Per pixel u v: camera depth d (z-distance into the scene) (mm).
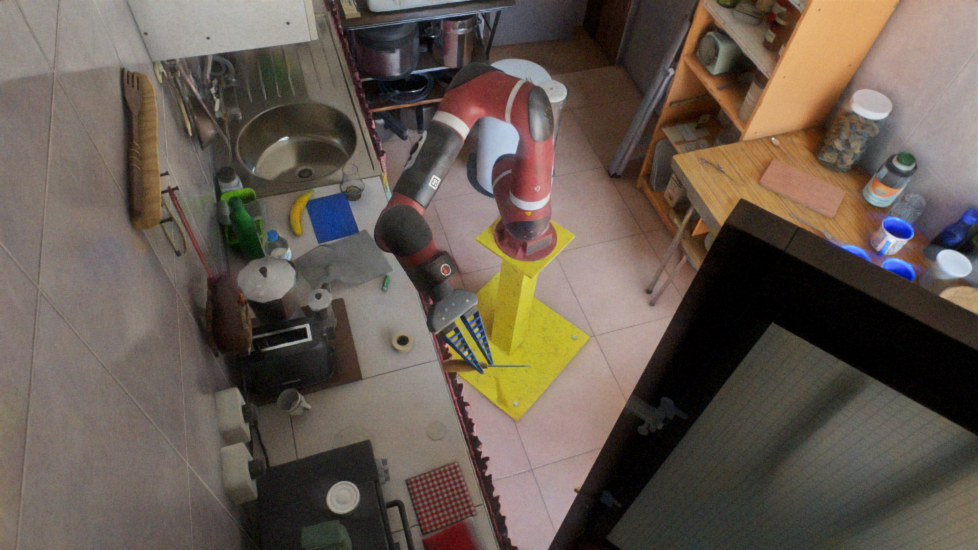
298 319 1574
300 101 2323
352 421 1627
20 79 701
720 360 843
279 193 2053
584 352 2759
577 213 3221
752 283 726
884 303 642
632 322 2862
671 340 876
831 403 796
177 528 884
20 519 507
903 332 650
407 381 1700
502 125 2888
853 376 748
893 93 2247
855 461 838
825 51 2226
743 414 913
